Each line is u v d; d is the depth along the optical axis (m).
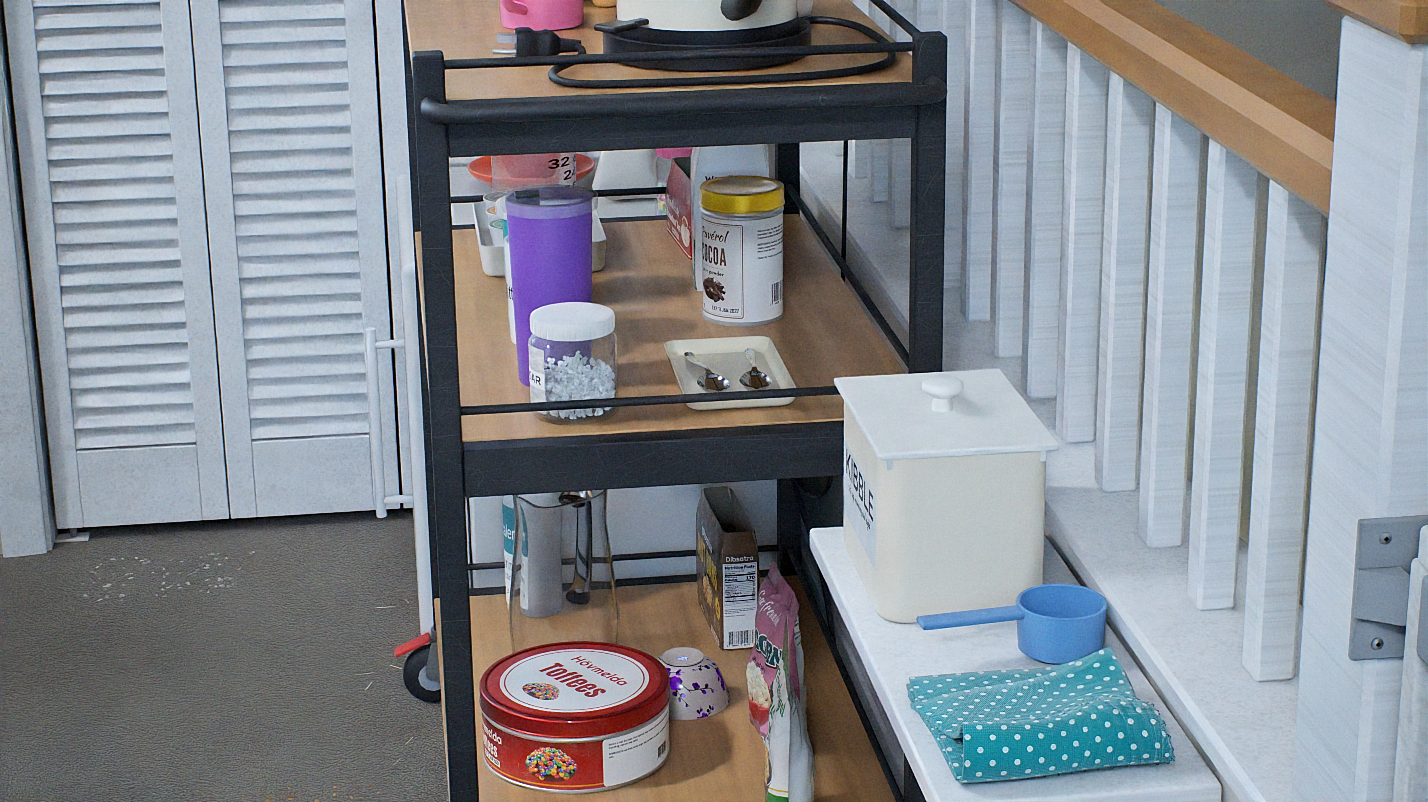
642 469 2.125
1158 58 1.729
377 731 2.892
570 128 2.026
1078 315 2.057
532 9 2.300
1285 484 1.606
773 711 2.329
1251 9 4.191
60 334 3.368
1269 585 1.627
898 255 2.655
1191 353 1.827
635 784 2.467
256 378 3.425
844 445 1.949
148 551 3.425
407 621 3.189
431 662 2.937
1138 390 1.956
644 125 2.033
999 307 2.297
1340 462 1.376
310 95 3.323
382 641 3.131
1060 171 2.140
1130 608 1.768
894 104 2.014
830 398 2.213
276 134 3.337
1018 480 1.818
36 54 3.250
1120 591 1.797
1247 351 1.702
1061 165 2.139
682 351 2.334
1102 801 1.594
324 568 3.359
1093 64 1.992
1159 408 1.835
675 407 2.195
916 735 1.674
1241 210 1.670
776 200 2.397
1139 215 1.912
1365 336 1.331
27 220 3.315
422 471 2.924
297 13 3.284
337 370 3.439
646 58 2.025
